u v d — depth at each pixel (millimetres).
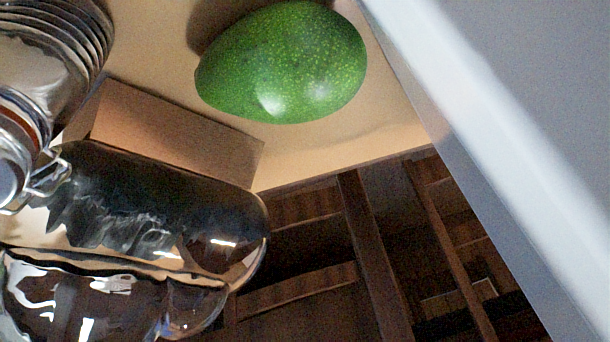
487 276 1443
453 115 60
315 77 148
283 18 158
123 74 207
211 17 199
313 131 269
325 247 1911
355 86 160
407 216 1920
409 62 84
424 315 1368
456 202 1953
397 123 285
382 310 317
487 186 71
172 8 192
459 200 1948
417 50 59
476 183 91
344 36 159
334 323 323
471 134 53
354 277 812
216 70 166
